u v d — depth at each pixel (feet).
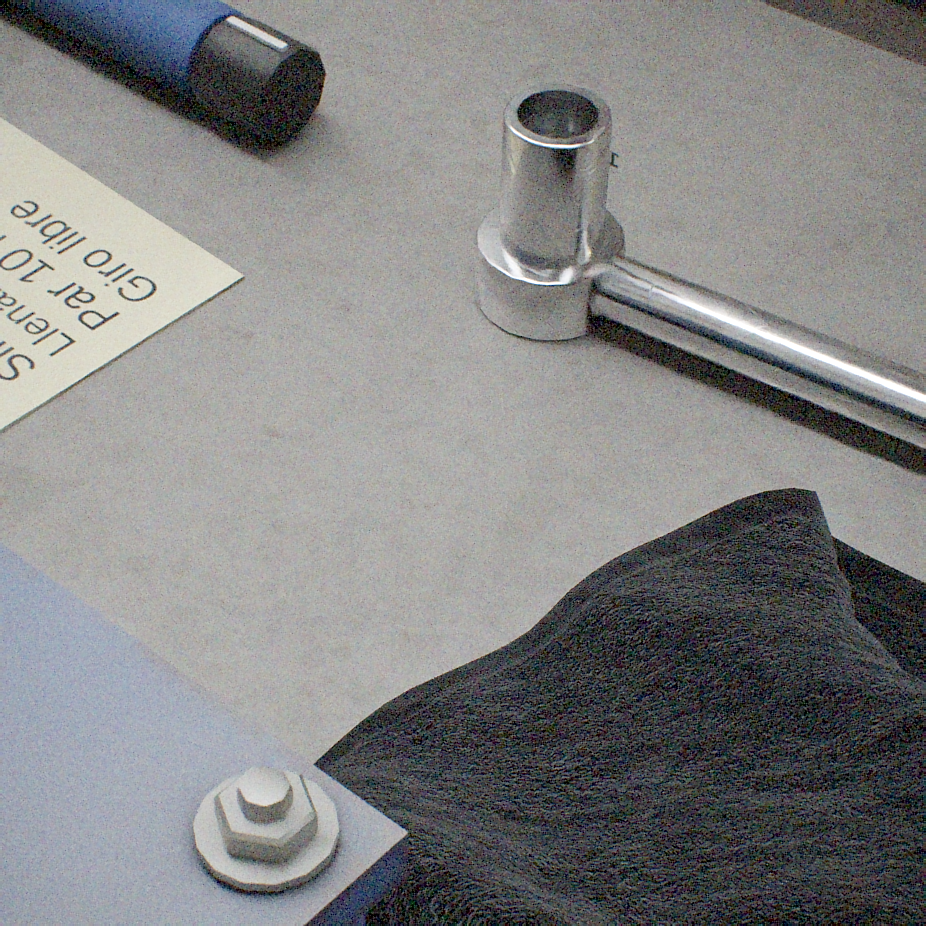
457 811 1.332
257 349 1.775
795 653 1.430
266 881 0.908
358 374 1.759
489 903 1.178
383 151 1.940
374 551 1.639
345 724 1.536
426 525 1.657
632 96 1.999
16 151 1.923
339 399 1.741
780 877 1.229
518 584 1.622
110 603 1.601
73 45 2.028
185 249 1.846
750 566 1.546
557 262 1.759
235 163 1.925
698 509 1.675
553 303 1.764
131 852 0.925
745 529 1.591
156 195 1.894
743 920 1.190
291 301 1.813
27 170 1.907
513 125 1.706
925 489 1.694
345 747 1.470
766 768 1.352
